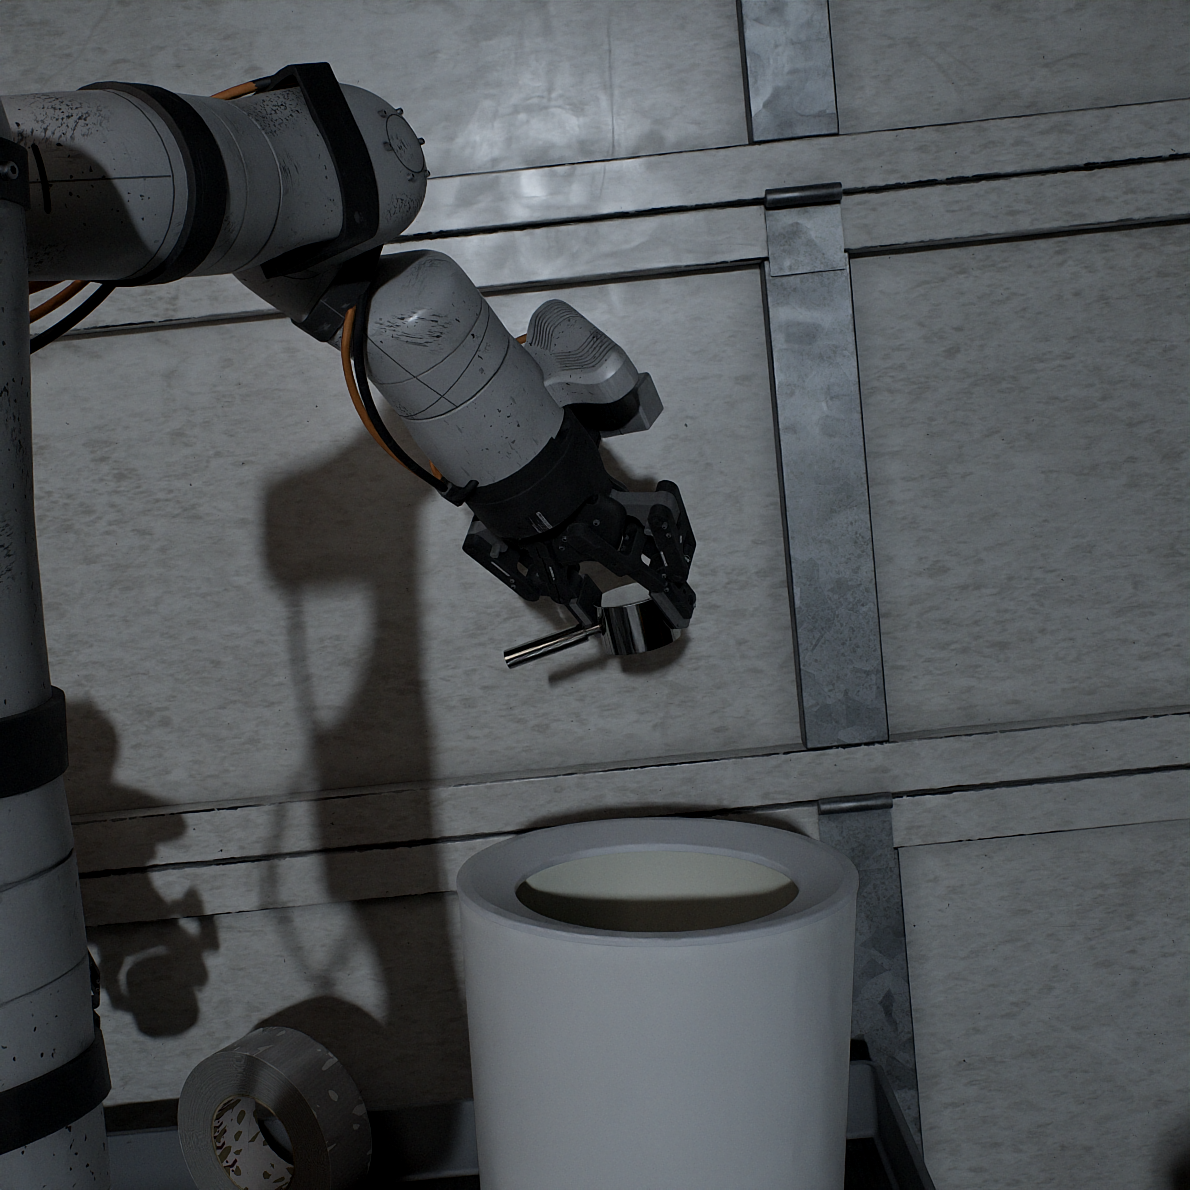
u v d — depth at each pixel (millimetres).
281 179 623
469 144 1285
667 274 1296
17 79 1281
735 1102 822
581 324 818
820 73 1248
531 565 932
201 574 1326
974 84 1278
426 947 1362
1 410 426
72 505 1320
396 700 1338
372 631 1331
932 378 1305
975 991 1364
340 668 1335
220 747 1343
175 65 1279
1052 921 1357
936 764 1310
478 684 1336
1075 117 1251
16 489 433
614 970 807
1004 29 1273
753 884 1005
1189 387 1305
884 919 1326
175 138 565
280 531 1322
